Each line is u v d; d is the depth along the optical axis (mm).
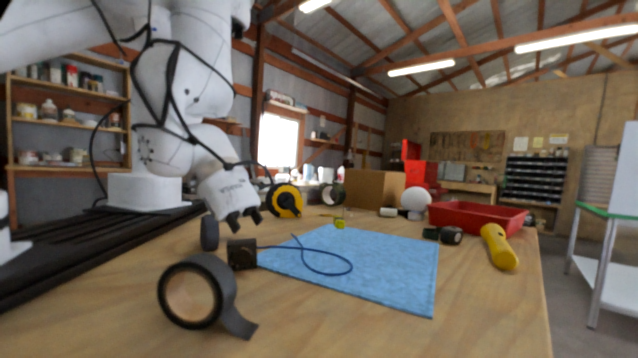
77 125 2175
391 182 1066
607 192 2593
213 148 352
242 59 3572
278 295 325
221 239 531
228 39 363
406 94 7185
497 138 5318
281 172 4055
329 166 5408
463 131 5735
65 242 346
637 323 1871
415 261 476
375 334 262
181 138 314
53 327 237
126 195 549
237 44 3446
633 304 1692
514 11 4569
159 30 557
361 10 3941
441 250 569
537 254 592
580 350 1526
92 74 2413
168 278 244
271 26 3868
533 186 4748
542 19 4867
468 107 5674
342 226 678
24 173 1831
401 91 7080
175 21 327
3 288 246
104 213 518
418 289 362
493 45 3805
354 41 4665
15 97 2050
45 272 288
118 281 329
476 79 7126
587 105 4467
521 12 4629
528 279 438
